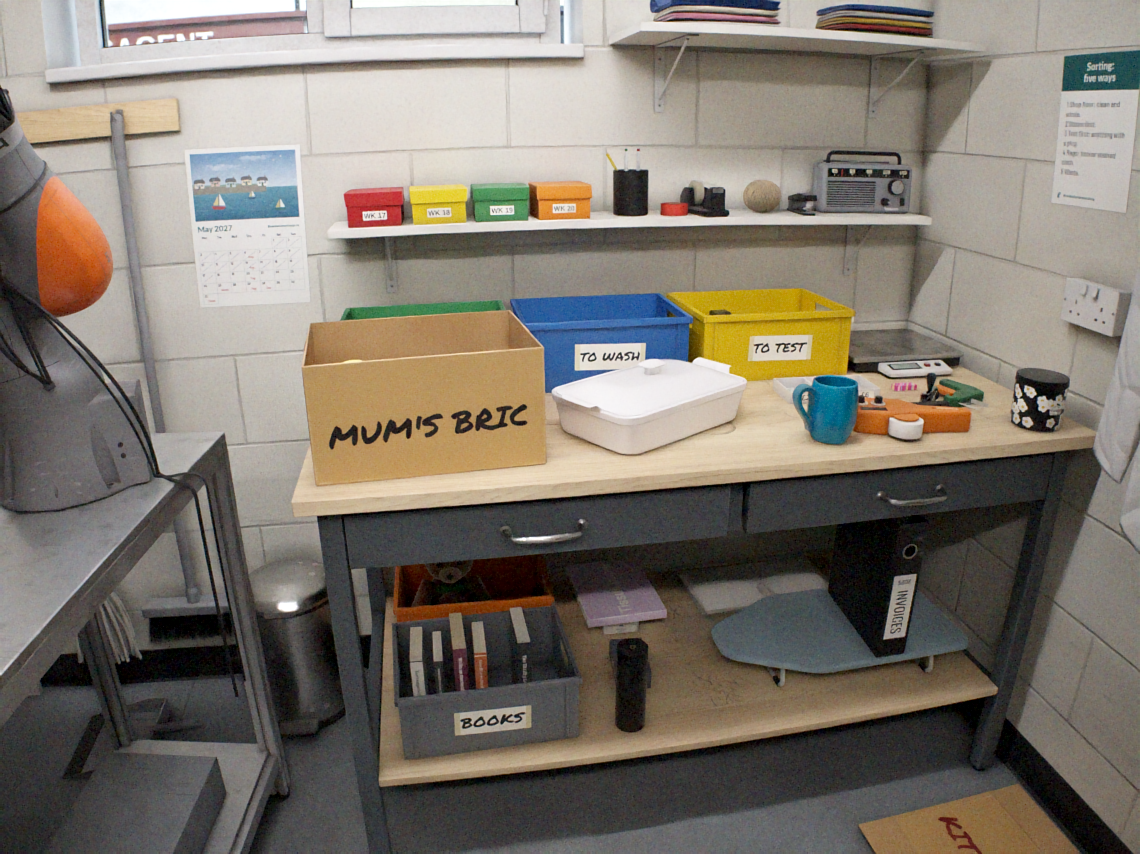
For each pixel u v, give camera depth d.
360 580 2.157
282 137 1.765
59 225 1.077
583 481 1.309
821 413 1.410
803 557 2.252
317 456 1.277
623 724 1.624
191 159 1.745
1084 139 1.461
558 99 1.835
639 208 1.821
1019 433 1.469
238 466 2.000
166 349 1.876
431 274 1.923
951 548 2.025
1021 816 1.613
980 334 1.858
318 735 1.968
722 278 2.041
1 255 1.072
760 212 1.895
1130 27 1.303
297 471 2.029
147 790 1.445
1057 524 1.631
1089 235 1.481
